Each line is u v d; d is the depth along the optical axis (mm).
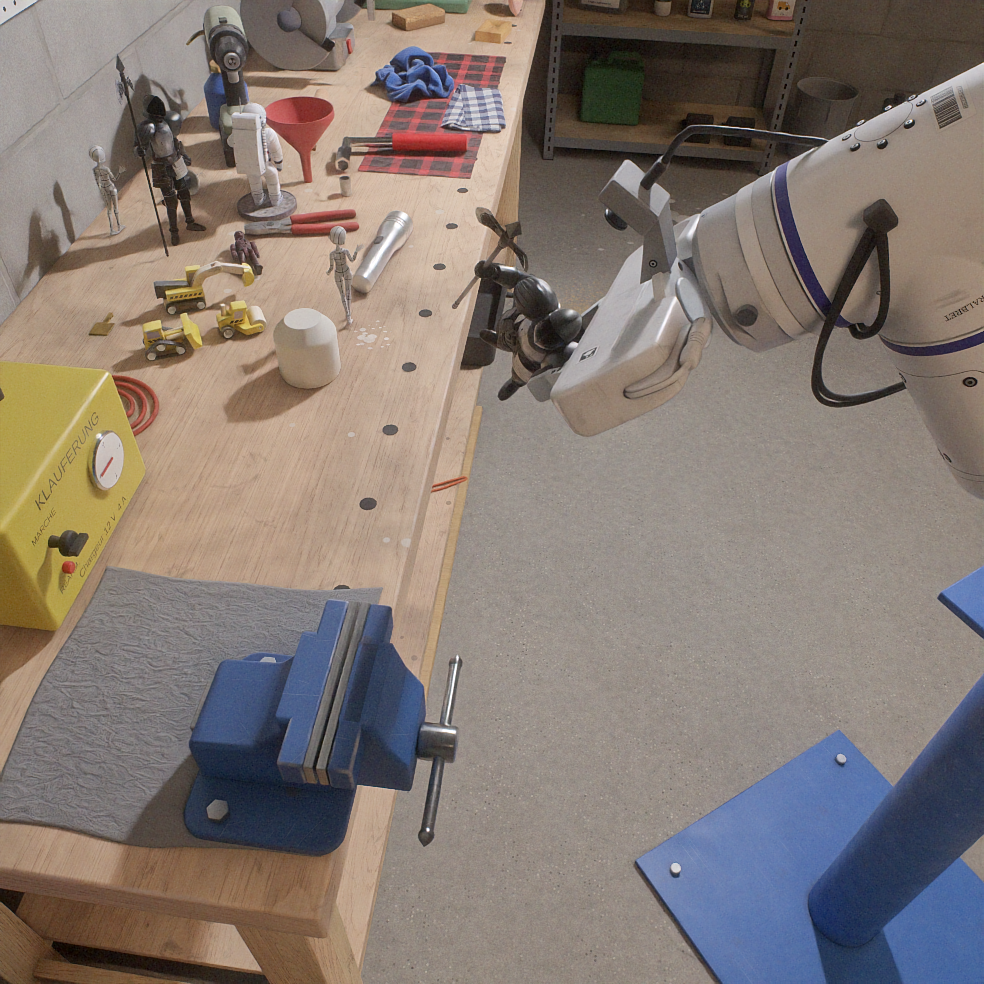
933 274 434
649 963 1414
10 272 1159
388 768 641
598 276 2871
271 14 1627
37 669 775
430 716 1729
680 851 1532
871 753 1683
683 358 473
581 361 523
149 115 1171
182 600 831
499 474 2212
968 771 1011
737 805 1593
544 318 562
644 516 2117
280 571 859
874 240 430
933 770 1071
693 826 1564
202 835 661
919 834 1130
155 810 684
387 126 1594
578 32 3113
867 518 2123
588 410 506
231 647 795
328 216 1339
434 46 1897
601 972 1404
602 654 1837
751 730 1716
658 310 512
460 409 2009
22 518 720
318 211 1367
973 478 527
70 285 1212
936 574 2001
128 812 684
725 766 1662
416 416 1025
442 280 1231
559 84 3681
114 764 712
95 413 819
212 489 936
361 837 1309
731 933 1435
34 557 743
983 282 432
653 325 499
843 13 3345
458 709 1741
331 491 937
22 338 1124
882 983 1381
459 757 1668
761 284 472
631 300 558
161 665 780
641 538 2067
